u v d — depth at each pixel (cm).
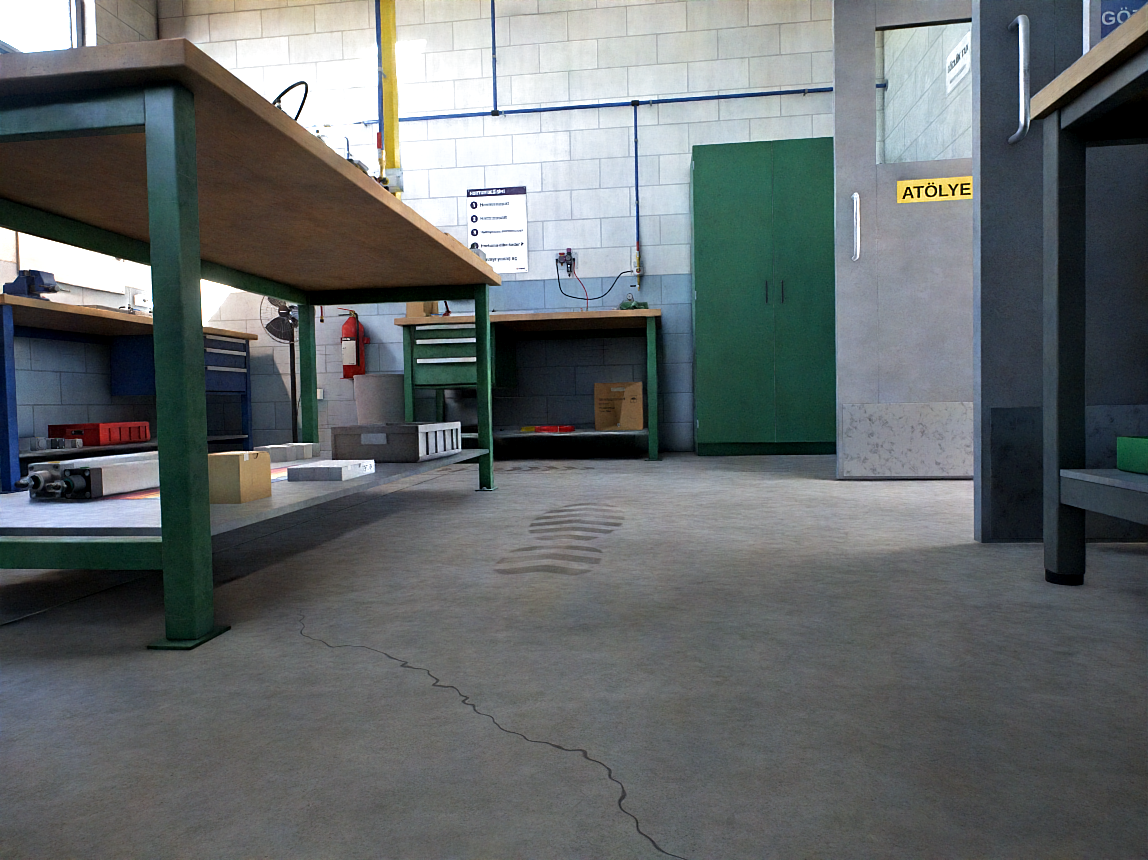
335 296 301.4
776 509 229.2
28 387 414.7
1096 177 161.9
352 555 172.2
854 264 299.2
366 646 106.7
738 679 91.2
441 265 253.5
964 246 292.4
